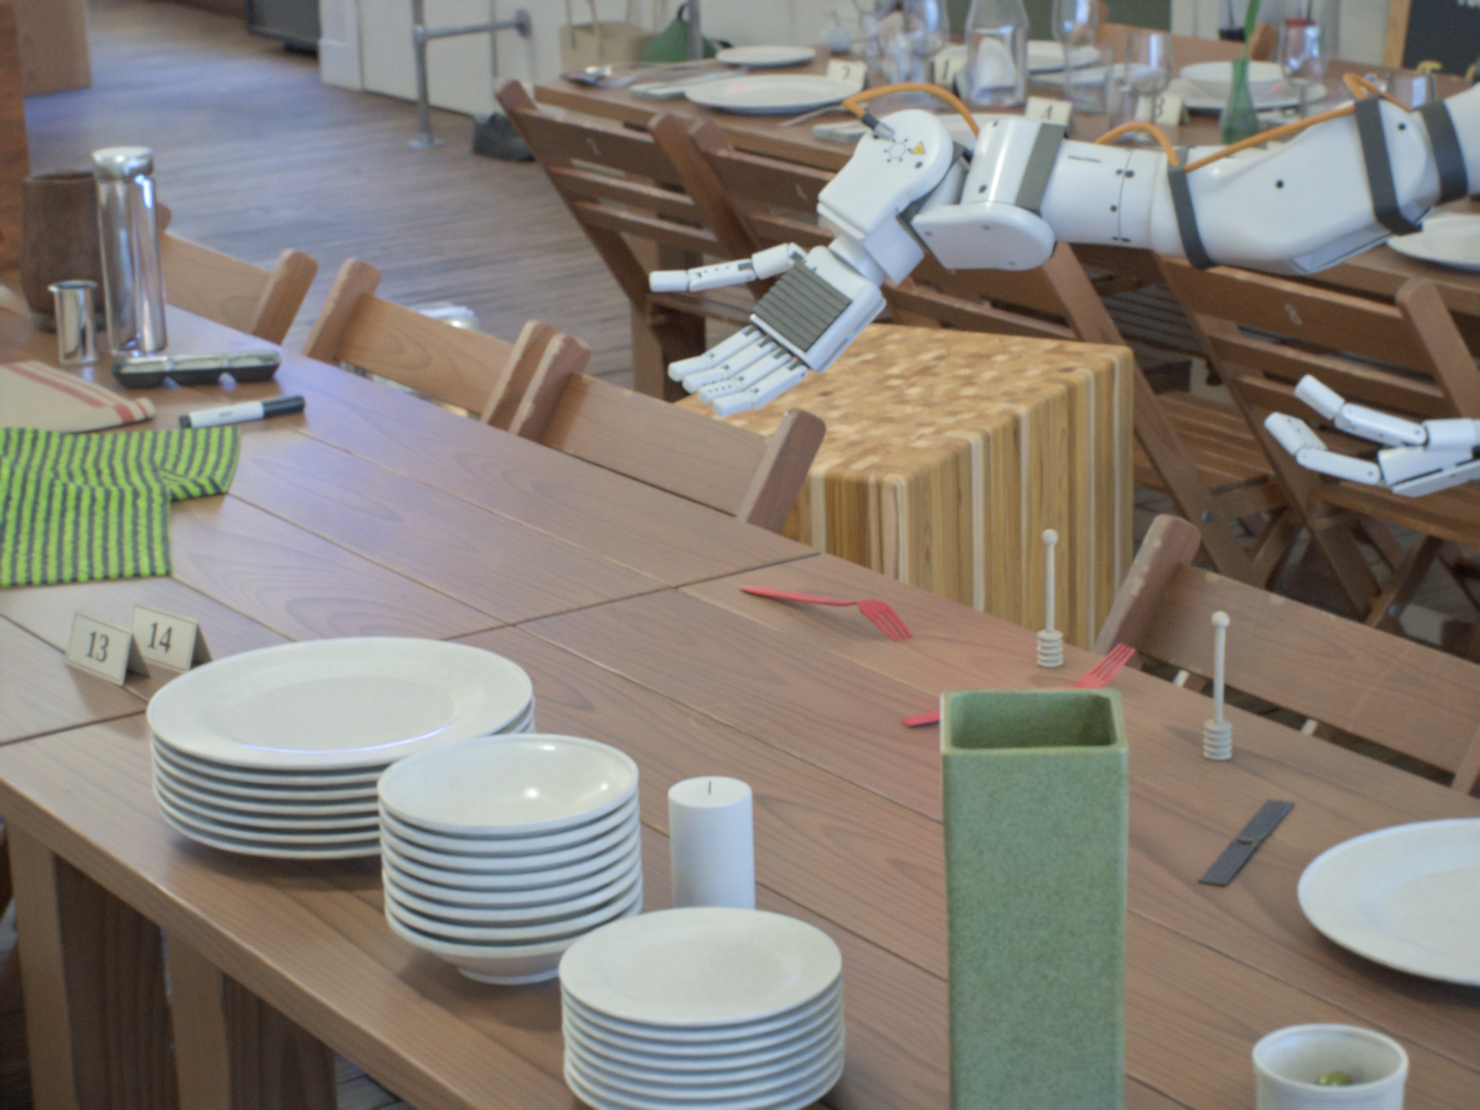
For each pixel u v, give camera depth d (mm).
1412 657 2698
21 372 3761
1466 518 4183
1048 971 1857
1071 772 1822
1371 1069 1967
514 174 9002
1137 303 5361
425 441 3457
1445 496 4277
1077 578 3937
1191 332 5156
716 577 2994
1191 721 2598
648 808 2459
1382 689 2708
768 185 4834
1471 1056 2029
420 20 9351
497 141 9229
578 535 3122
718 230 5068
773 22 8560
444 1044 2090
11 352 3889
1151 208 2666
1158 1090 2001
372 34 10282
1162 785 2471
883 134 2744
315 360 3806
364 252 8102
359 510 3223
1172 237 2661
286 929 2269
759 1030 1931
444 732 2377
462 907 2133
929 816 2428
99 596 2989
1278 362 4090
